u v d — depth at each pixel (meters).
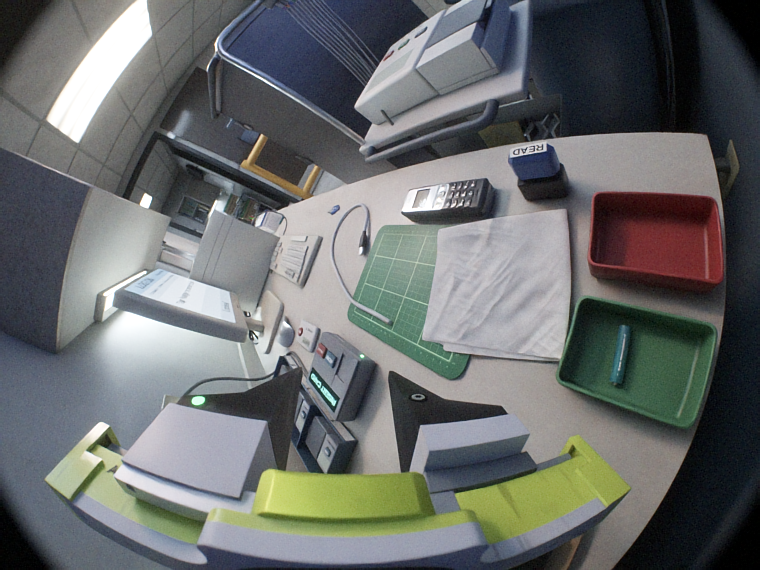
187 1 1.002
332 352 0.361
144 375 0.375
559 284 0.184
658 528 0.127
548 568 0.091
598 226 0.169
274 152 2.951
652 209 0.129
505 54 0.265
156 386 0.371
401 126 0.422
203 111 2.241
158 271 0.613
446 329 0.260
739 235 0.148
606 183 0.171
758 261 0.098
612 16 0.209
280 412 0.080
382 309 0.356
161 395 0.357
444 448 0.062
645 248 0.134
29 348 0.175
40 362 0.181
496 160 0.283
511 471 0.060
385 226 0.417
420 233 0.346
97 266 0.369
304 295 0.592
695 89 0.199
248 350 0.751
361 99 0.440
